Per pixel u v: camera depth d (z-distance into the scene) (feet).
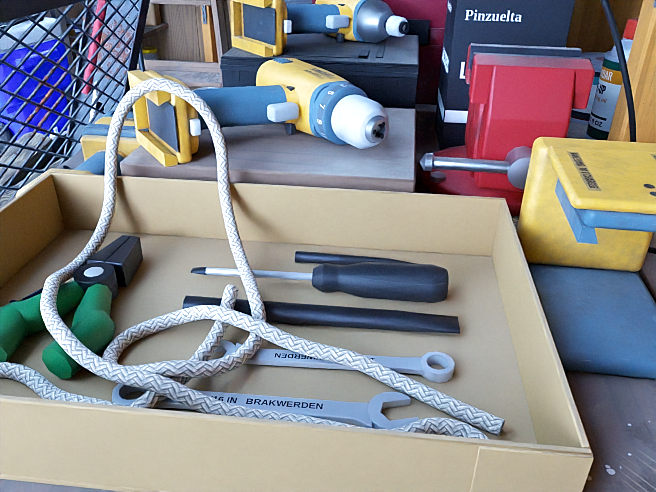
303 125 1.917
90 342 1.245
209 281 1.566
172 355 1.306
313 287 1.549
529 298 1.231
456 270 1.632
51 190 1.717
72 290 1.408
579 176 1.275
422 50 2.938
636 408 1.207
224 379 1.242
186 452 0.946
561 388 0.981
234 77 2.376
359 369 1.234
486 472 0.890
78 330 1.246
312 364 1.266
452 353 1.326
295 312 1.385
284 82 1.946
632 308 1.428
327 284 1.494
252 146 1.895
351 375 1.259
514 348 1.335
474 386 1.235
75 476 1.007
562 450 0.860
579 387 1.258
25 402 0.928
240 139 1.950
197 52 9.226
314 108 1.838
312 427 0.891
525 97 1.675
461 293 1.535
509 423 1.148
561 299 1.457
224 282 1.563
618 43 1.594
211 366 1.182
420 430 1.084
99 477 1.001
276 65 2.033
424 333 1.387
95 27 2.531
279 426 0.894
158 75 1.774
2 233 1.510
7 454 0.996
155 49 9.038
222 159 1.640
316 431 0.890
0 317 1.279
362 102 1.740
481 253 1.695
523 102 1.678
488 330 1.401
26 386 1.216
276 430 0.898
